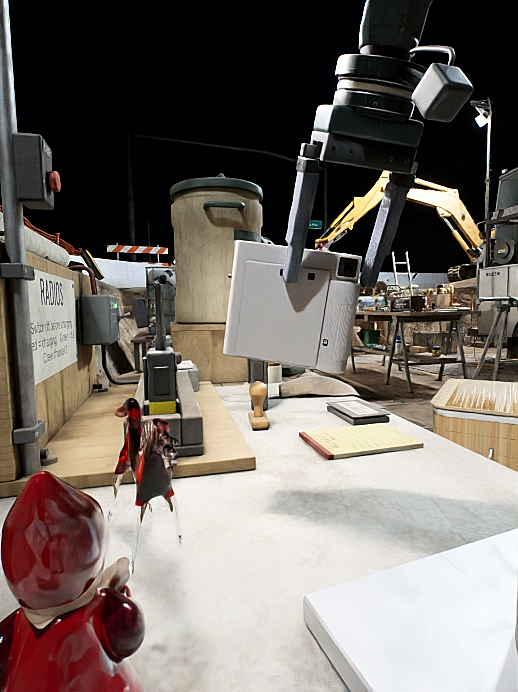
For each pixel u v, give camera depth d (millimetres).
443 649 215
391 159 333
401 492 438
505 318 3392
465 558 292
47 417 567
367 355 7535
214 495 439
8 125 424
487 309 5828
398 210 368
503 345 5768
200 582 300
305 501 421
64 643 150
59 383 636
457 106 257
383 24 292
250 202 1313
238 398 904
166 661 233
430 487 448
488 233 5861
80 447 547
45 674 147
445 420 1283
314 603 250
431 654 213
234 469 498
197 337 1278
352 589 262
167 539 357
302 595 285
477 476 475
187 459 496
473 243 9981
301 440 613
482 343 8453
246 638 249
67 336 697
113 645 163
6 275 425
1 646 154
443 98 249
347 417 700
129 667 172
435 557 294
